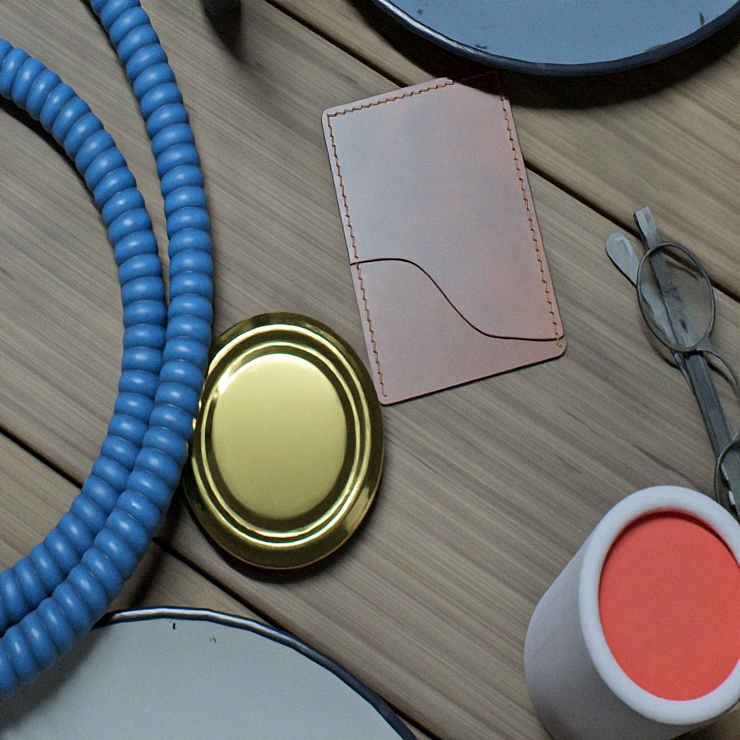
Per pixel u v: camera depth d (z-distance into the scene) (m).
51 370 0.634
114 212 0.635
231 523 0.607
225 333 0.627
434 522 0.616
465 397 0.628
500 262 0.639
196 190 0.635
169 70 0.652
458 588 0.610
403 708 0.600
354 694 0.585
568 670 0.519
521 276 0.638
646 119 0.656
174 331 0.615
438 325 0.634
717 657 0.484
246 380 0.621
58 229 0.648
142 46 0.652
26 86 0.648
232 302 0.640
